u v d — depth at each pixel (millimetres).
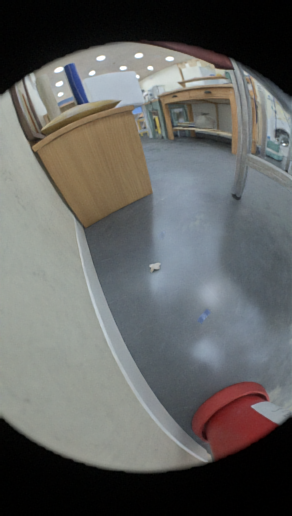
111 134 328
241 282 294
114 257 431
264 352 174
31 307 103
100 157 378
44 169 324
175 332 273
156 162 871
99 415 65
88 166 382
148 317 306
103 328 241
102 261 433
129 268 396
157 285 348
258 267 299
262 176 569
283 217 362
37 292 126
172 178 659
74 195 434
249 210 423
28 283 117
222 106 727
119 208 579
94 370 130
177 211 491
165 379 212
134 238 458
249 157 283
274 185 499
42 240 193
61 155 302
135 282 367
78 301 219
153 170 777
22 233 138
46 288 149
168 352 249
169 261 380
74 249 344
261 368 152
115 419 72
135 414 103
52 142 250
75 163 350
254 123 558
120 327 304
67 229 360
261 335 203
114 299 351
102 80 599
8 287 82
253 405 62
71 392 70
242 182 388
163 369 228
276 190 469
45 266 171
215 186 550
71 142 286
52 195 336
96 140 323
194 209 480
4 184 104
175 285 337
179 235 424
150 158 967
